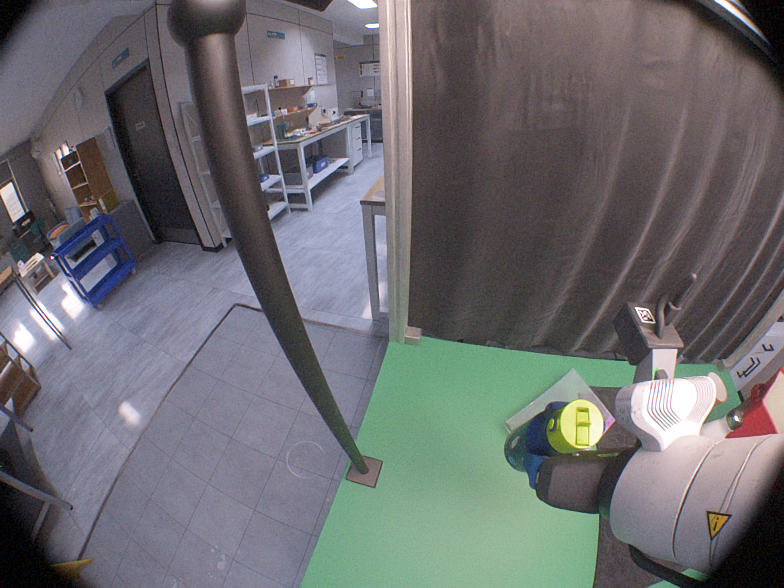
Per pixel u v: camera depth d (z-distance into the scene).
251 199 0.092
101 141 1.960
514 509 0.354
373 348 1.641
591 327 0.573
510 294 0.581
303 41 3.075
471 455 0.460
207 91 0.062
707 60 0.138
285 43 2.730
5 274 0.808
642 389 0.094
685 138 0.250
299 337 0.143
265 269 0.110
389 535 0.341
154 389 1.308
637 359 0.121
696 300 0.417
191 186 2.102
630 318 0.134
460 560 0.289
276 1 2.197
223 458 1.045
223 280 2.212
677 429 0.077
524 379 0.590
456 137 0.407
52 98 1.556
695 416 0.076
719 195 0.262
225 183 0.083
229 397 1.340
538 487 0.144
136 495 0.741
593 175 0.360
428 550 0.312
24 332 1.444
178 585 0.426
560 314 0.589
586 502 0.105
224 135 0.073
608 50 0.225
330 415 0.213
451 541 0.322
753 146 0.159
